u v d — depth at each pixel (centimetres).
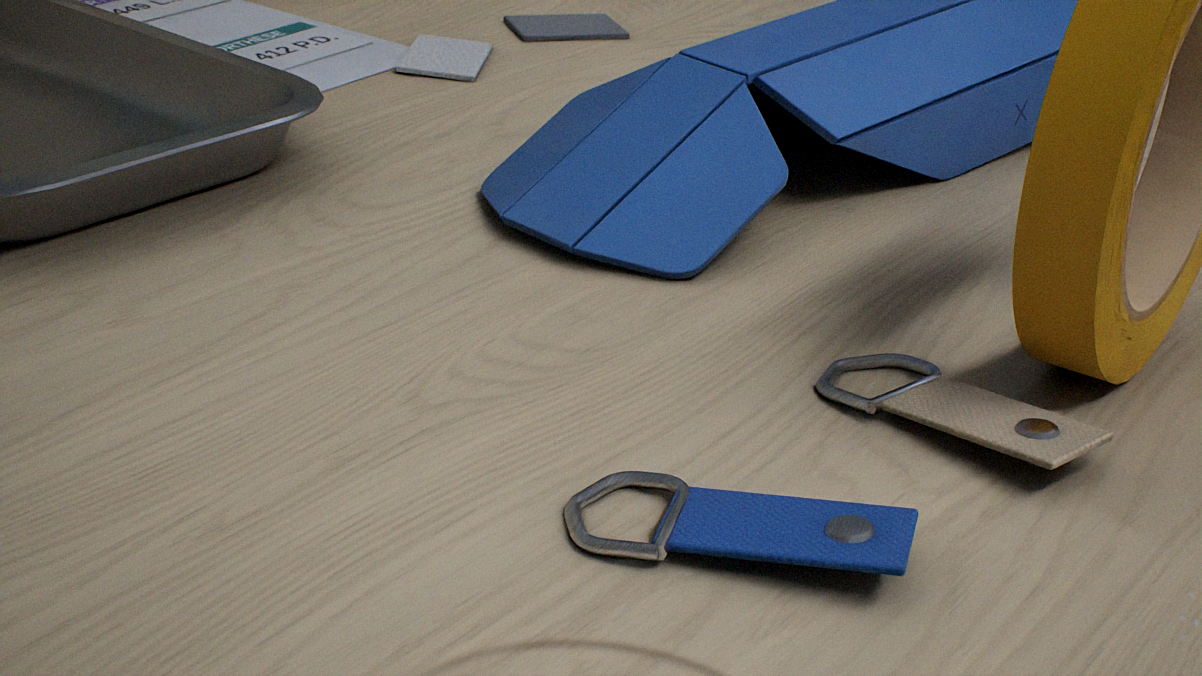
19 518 32.0
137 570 30.8
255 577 30.9
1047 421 36.4
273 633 29.5
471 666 29.1
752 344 40.8
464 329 40.4
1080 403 39.3
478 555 32.1
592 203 44.6
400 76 56.6
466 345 39.7
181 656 28.8
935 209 49.4
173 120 51.0
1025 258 36.1
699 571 32.1
